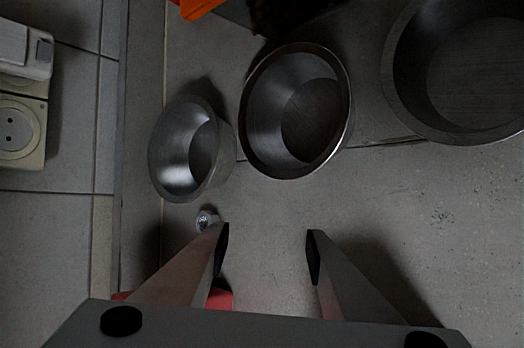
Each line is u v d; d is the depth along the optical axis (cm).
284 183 47.2
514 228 32.1
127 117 58.3
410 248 37.3
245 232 50.4
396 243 38.2
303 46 40.6
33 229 49.1
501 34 33.8
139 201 58.7
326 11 45.6
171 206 60.2
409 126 32.9
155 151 55.6
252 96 45.1
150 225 59.9
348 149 42.3
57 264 51.0
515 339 31.4
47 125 51.4
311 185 44.8
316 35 46.2
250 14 48.8
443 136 31.2
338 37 44.3
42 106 48.1
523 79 32.5
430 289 35.8
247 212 50.5
